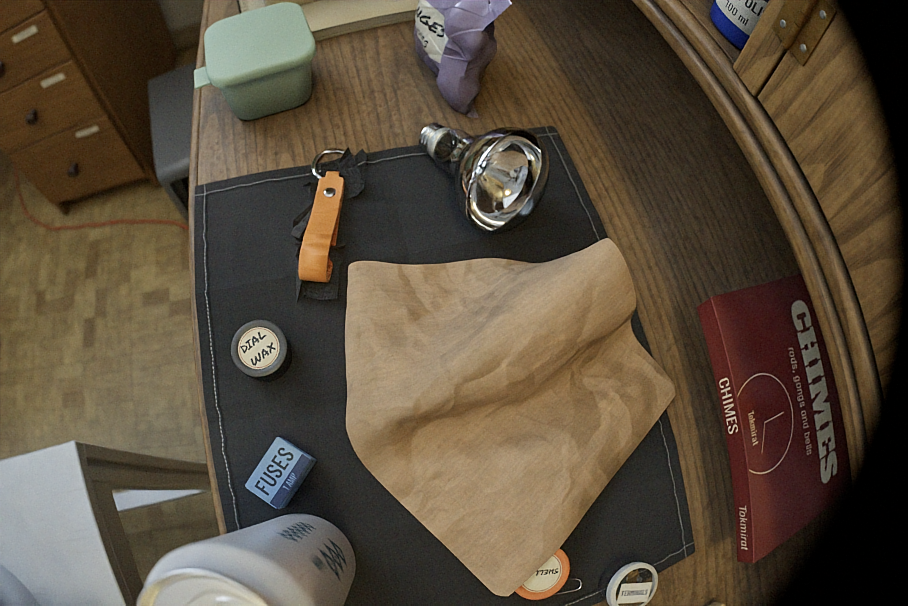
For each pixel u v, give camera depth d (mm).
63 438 904
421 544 256
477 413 285
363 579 247
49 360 990
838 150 123
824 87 121
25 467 341
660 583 229
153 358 999
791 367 229
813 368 226
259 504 269
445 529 256
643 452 273
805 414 212
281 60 344
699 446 272
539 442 272
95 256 1117
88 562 306
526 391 274
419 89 416
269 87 369
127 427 926
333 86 420
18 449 879
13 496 326
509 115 402
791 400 219
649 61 445
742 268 333
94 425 924
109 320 1039
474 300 305
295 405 298
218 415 294
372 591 243
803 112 140
